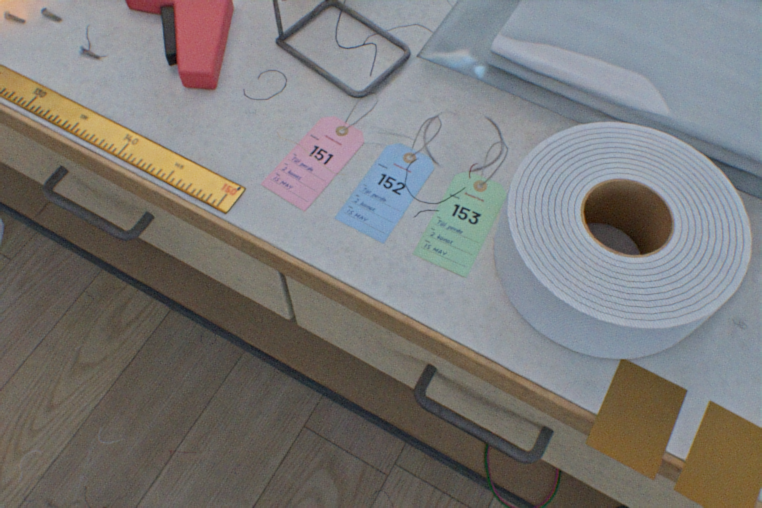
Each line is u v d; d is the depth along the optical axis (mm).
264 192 555
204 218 548
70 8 650
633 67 579
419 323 504
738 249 462
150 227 715
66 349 1438
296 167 566
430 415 1114
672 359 490
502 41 597
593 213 526
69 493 1305
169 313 1475
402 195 553
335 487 1310
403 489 1309
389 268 524
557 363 489
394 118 590
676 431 467
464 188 556
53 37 633
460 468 1097
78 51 625
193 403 1385
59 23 641
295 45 629
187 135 582
